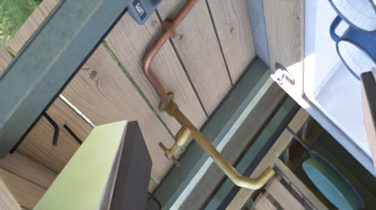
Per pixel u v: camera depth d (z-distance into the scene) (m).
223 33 1.158
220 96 1.364
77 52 0.693
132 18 0.845
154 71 1.004
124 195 0.084
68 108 0.843
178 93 1.147
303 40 1.076
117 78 0.912
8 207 0.614
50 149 0.868
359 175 2.274
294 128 1.879
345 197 1.399
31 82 0.662
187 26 1.008
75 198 0.081
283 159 2.123
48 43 0.673
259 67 1.389
